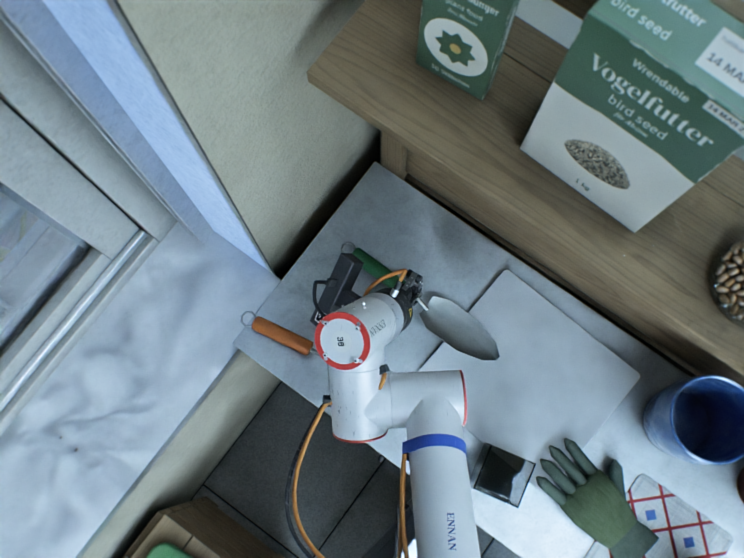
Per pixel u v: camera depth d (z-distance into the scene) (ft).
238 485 6.194
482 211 3.571
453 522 2.442
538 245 3.490
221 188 2.624
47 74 2.356
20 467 3.689
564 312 3.629
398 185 3.759
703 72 1.444
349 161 3.806
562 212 2.111
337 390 2.786
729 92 1.436
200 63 1.939
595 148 1.867
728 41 1.457
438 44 2.035
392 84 2.190
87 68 2.201
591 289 3.544
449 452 2.619
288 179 3.148
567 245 2.092
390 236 3.706
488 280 3.661
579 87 1.700
